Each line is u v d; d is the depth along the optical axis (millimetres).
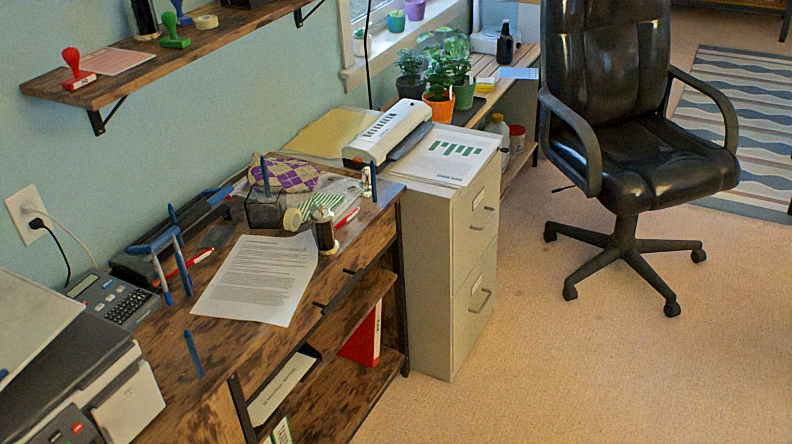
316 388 1928
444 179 1715
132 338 1000
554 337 2208
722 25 4729
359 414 1841
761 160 3093
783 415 1884
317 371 1552
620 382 2029
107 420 980
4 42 1133
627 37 2258
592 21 2176
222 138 1714
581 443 1853
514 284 2446
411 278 1884
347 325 1678
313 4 1923
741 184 2925
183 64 1251
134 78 1161
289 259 1440
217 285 1378
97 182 1390
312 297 1431
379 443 1891
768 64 4070
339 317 1704
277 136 1925
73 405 915
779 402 1924
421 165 1782
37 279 1312
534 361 2123
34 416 869
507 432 1899
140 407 1040
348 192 1654
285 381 1508
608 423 1904
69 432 906
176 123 1555
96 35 1299
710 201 2826
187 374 1173
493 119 2761
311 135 1976
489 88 2415
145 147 1487
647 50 2270
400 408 1994
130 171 1465
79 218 1371
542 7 2142
